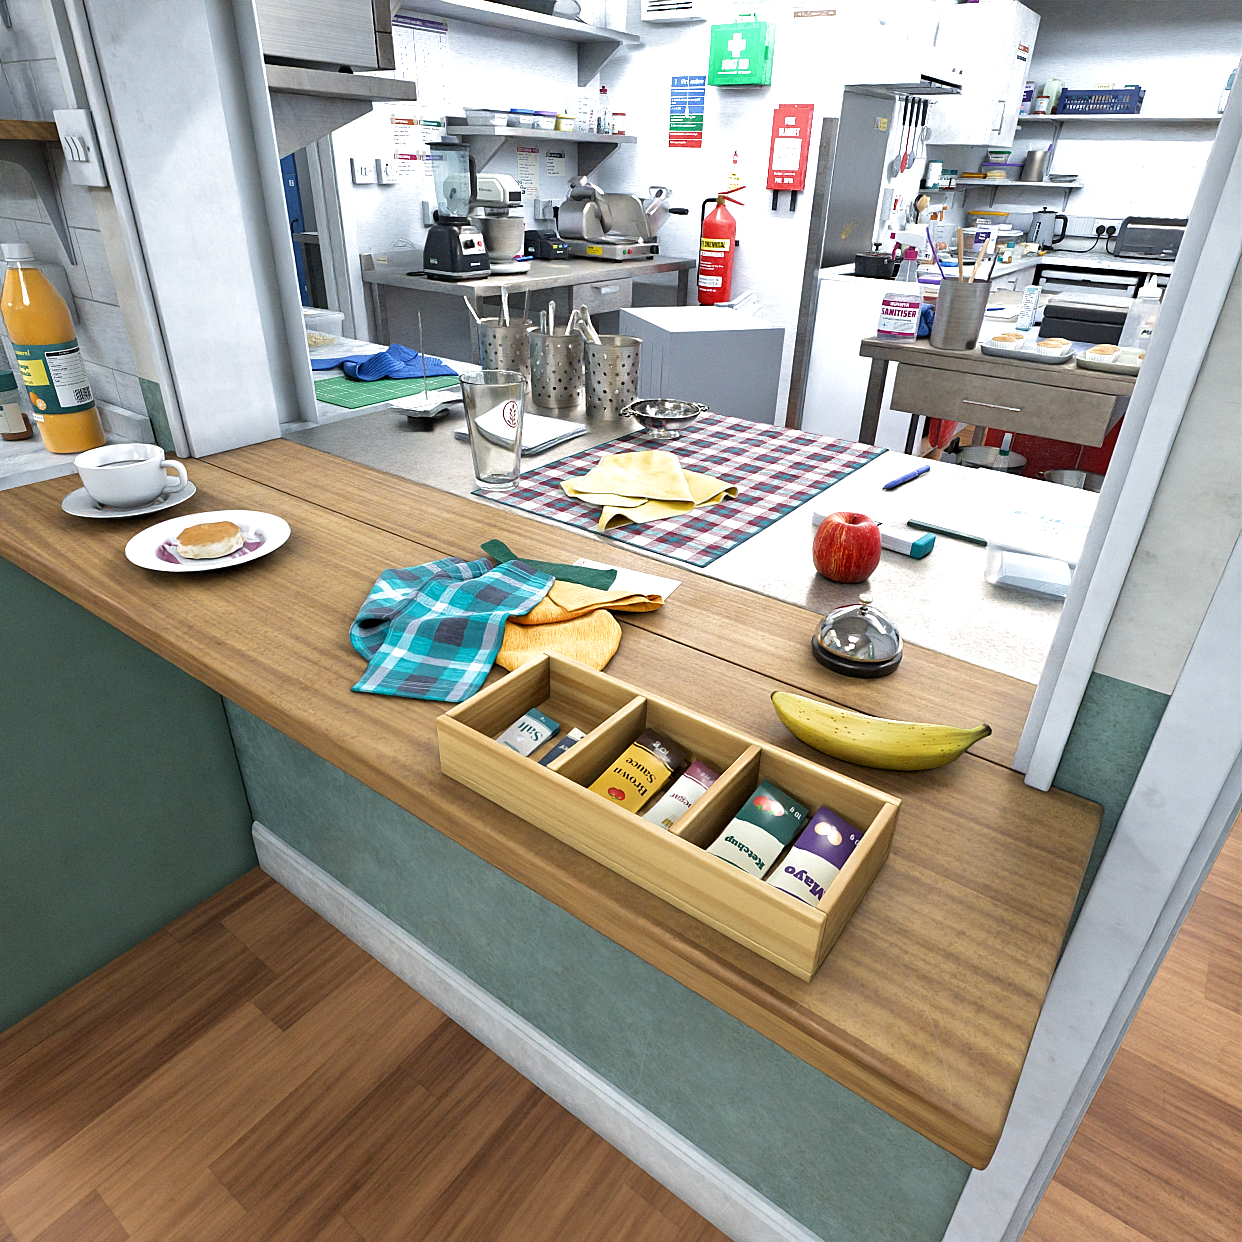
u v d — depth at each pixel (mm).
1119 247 4813
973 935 497
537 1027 1277
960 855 555
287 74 1276
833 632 747
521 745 625
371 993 1460
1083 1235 1157
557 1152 1235
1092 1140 1272
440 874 1275
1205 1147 1268
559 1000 1204
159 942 1542
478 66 3457
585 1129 1265
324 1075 1328
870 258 3734
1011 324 2529
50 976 1416
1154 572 530
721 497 1118
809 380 4048
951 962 480
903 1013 450
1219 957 1579
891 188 4108
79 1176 1188
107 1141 1231
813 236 3718
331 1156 1221
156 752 1448
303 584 877
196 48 1061
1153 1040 1423
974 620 849
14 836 1295
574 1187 1193
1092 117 4652
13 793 1274
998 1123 399
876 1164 919
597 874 531
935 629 829
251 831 1672
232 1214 1151
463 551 962
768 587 902
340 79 1346
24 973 1377
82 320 1282
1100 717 586
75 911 1416
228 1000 1440
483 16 3207
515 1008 1297
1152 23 4563
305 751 1397
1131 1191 1209
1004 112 4156
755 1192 1083
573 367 1506
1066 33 4796
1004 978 471
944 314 2128
